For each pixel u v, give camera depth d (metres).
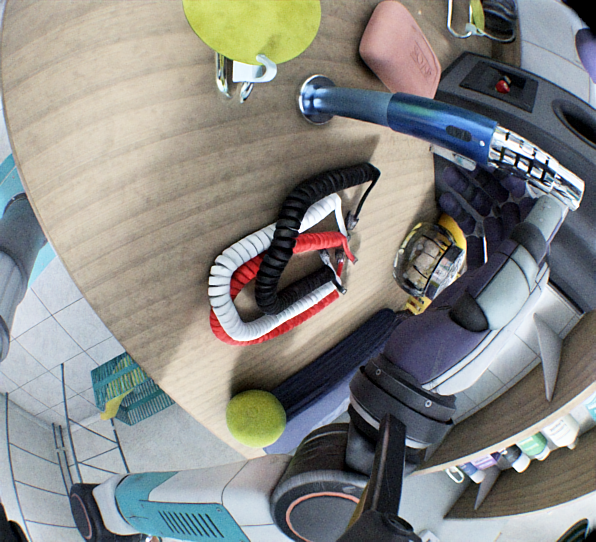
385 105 0.084
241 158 0.122
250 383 0.277
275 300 0.164
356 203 0.202
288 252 0.145
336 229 0.206
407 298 0.492
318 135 0.140
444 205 0.141
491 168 0.095
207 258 0.147
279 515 0.096
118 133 0.079
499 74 0.127
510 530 0.348
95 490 0.156
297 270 0.207
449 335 0.093
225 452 1.211
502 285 0.078
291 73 0.104
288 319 0.230
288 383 0.331
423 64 0.112
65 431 1.133
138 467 1.080
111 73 0.060
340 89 0.101
